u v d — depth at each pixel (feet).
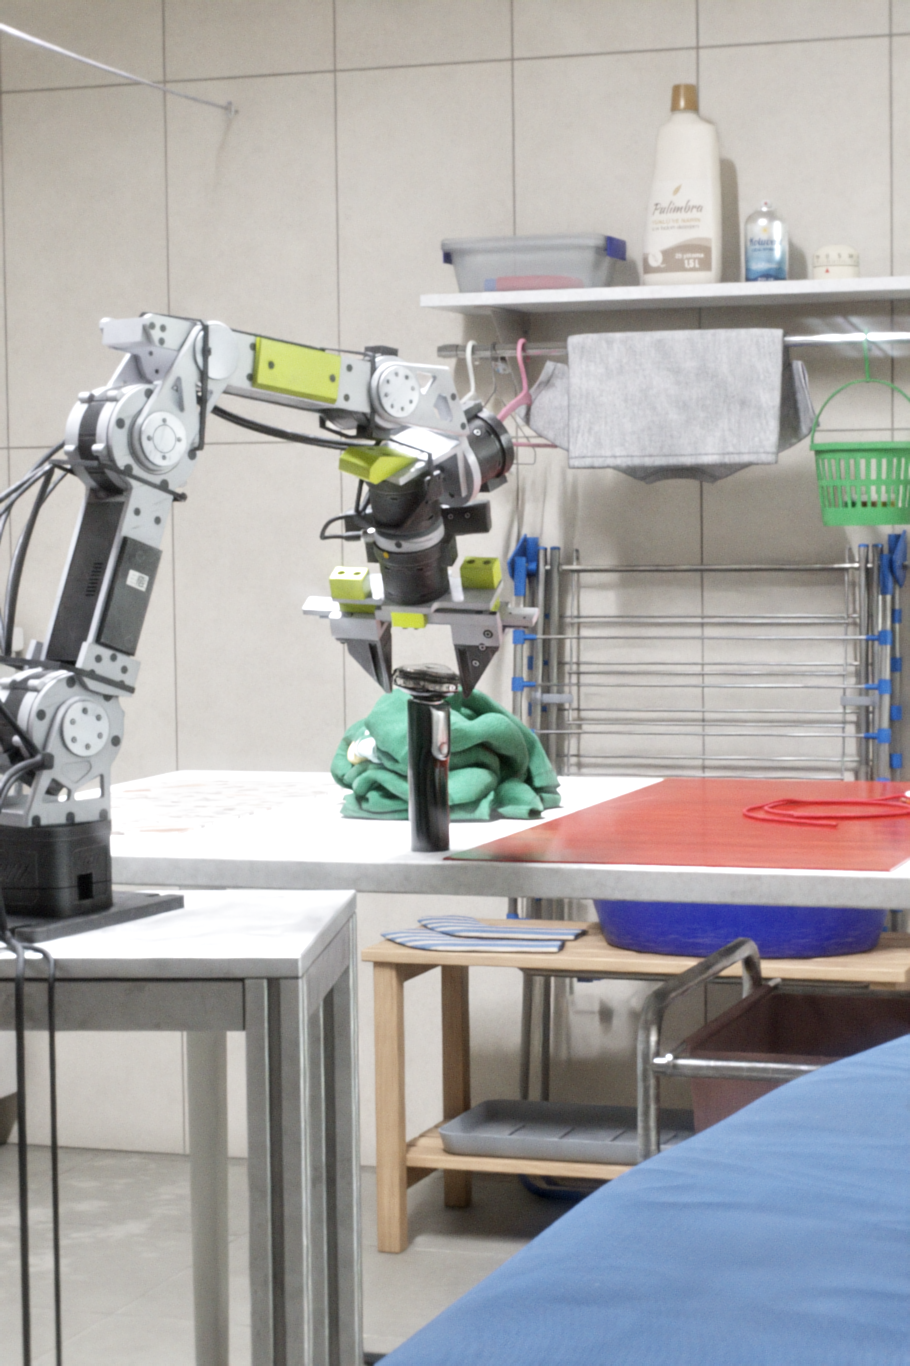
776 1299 2.399
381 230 15.907
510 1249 14.409
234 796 9.949
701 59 15.289
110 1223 15.040
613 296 14.702
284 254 16.096
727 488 15.377
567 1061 15.842
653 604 15.542
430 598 8.153
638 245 15.455
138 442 7.341
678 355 14.460
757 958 9.210
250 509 16.248
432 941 14.302
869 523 14.038
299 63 16.003
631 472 14.682
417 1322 13.141
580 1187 15.457
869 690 15.198
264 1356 6.797
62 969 6.782
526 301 14.848
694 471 14.570
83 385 16.528
